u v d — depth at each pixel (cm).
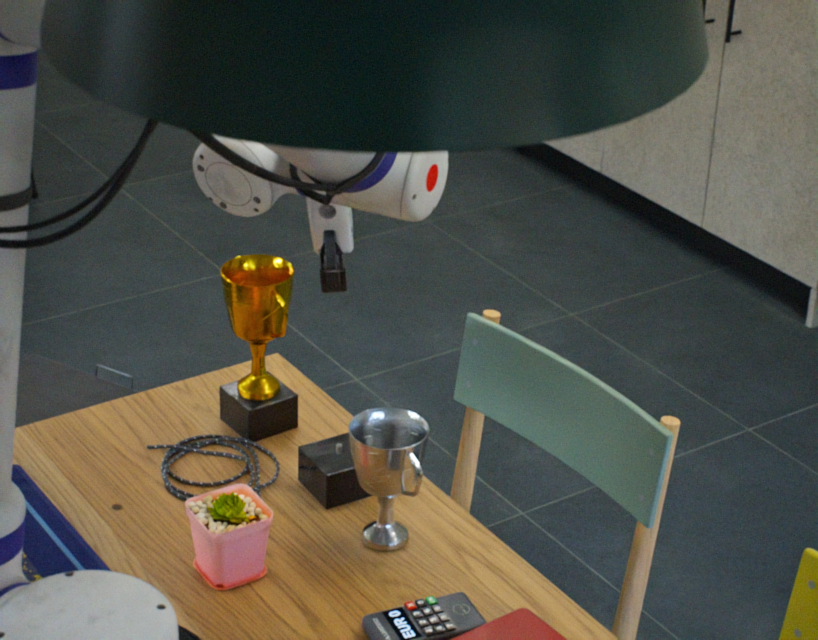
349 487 208.5
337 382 384.1
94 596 145.9
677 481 353.0
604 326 411.1
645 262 442.3
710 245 447.0
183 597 192.4
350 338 402.1
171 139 505.0
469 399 242.5
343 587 194.9
